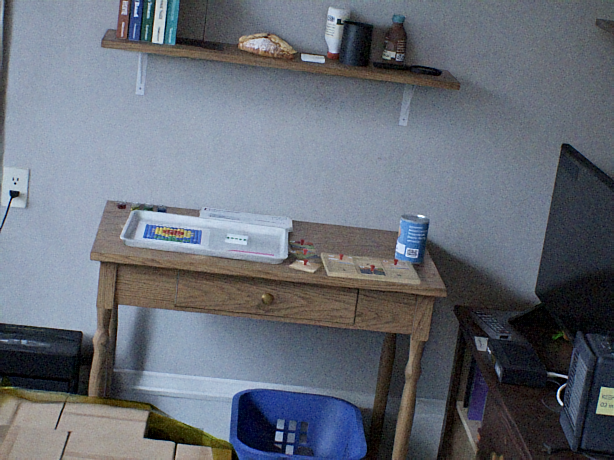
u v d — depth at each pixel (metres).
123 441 2.933
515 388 3.245
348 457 3.713
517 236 3.865
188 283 3.326
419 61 3.709
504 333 3.555
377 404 3.888
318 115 3.732
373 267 3.373
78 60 3.649
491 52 3.715
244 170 3.761
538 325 3.711
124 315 3.854
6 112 3.674
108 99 3.683
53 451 2.842
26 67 3.645
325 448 3.874
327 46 3.682
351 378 3.952
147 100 3.690
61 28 3.622
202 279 3.326
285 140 3.745
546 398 3.208
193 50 3.457
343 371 3.944
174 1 3.471
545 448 2.894
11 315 3.833
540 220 3.857
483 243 3.864
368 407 3.960
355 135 3.754
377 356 3.938
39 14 3.609
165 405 3.917
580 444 2.912
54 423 2.980
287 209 3.800
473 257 3.874
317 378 3.945
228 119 3.719
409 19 3.676
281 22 3.656
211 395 3.912
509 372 3.247
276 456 3.455
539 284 3.749
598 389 2.871
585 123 3.787
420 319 3.386
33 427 2.940
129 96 3.684
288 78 3.699
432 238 3.851
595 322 3.249
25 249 3.783
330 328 3.905
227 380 3.923
